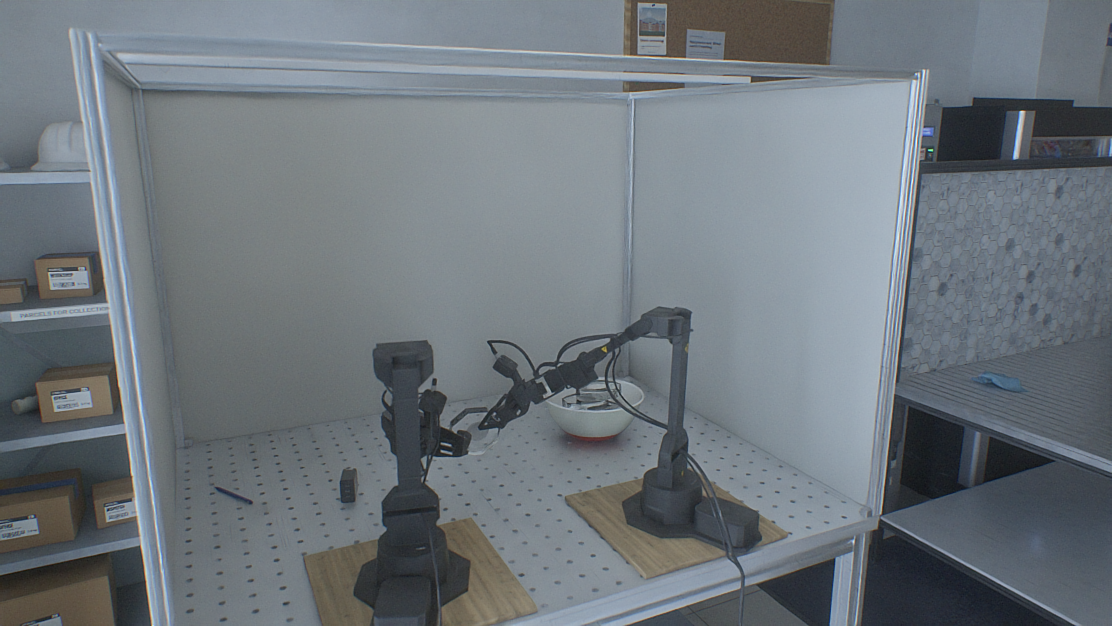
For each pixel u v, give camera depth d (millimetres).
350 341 2170
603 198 2432
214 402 2043
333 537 1574
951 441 3519
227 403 2058
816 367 1794
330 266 2102
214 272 1976
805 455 1857
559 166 2342
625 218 2476
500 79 3064
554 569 1460
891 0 3905
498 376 2400
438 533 1408
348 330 2161
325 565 1452
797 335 1840
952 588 2944
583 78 1703
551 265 2401
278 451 1991
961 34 4182
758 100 1882
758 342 1972
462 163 2205
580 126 2345
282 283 2056
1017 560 2737
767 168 1877
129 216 1317
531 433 2108
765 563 1556
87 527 2467
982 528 2954
